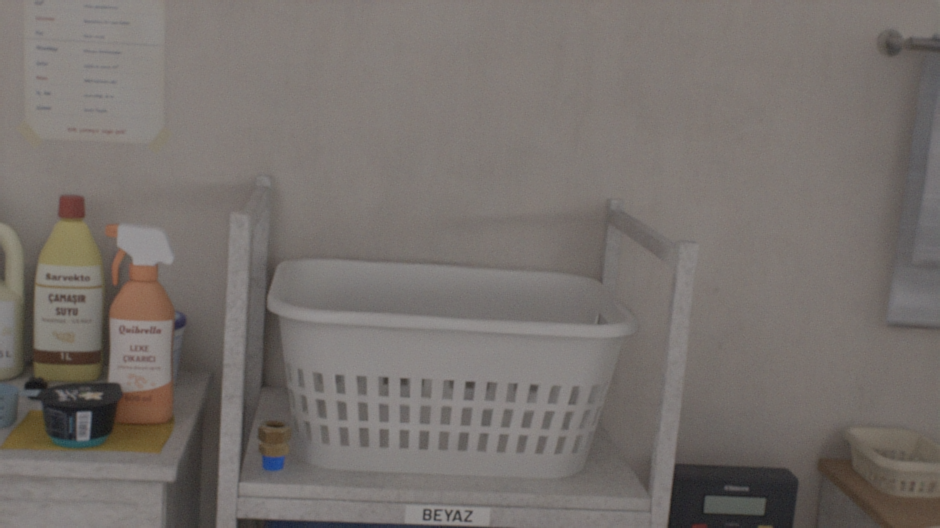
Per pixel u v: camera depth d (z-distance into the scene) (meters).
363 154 1.892
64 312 1.764
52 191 1.853
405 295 1.862
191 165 1.868
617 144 1.930
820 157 1.969
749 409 2.037
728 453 2.048
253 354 1.891
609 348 1.568
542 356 1.549
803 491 2.075
